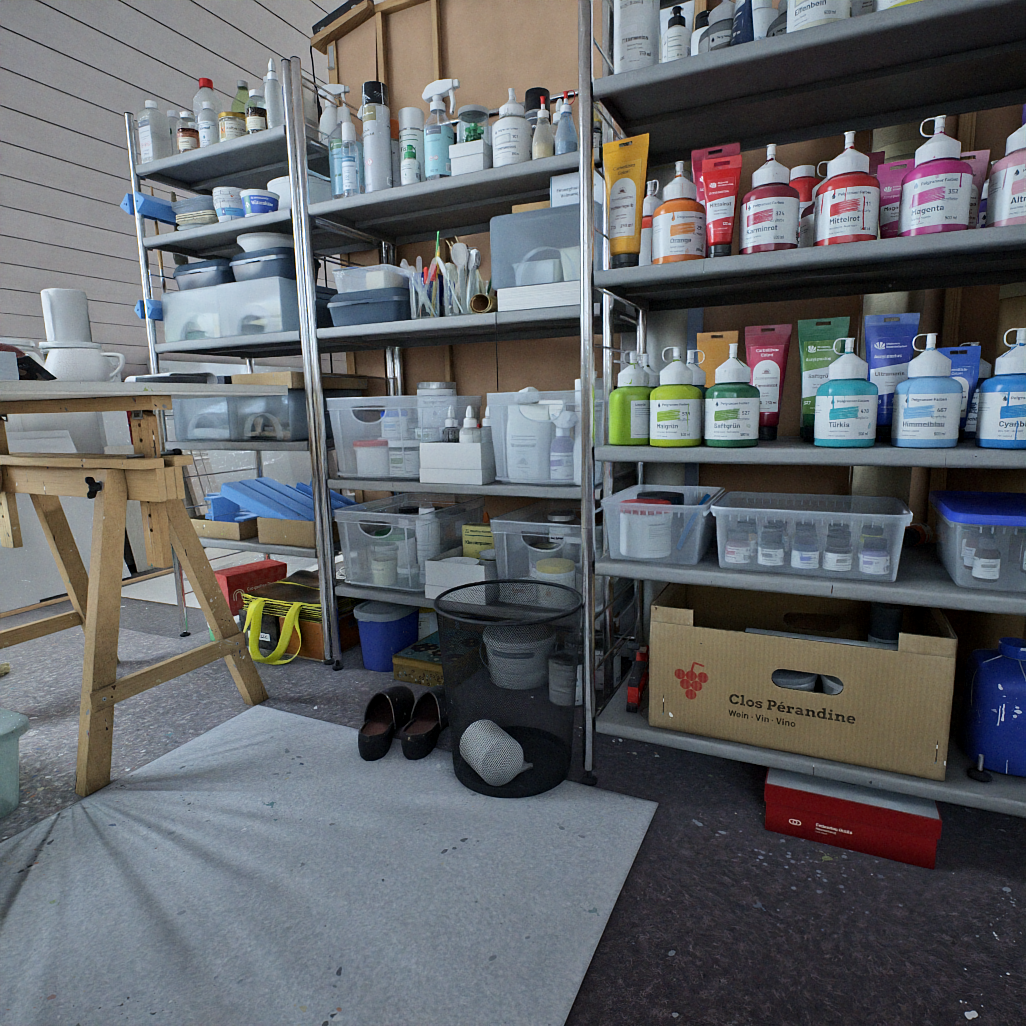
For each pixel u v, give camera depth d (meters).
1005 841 1.070
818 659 1.061
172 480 1.358
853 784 1.090
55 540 1.704
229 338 1.821
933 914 0.923
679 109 1.167
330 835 1.124
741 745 1.135
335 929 0.919
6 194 2.279
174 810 1.204
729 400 1.045
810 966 0.844
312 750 1.406
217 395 1.488
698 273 1.032
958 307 1.439
